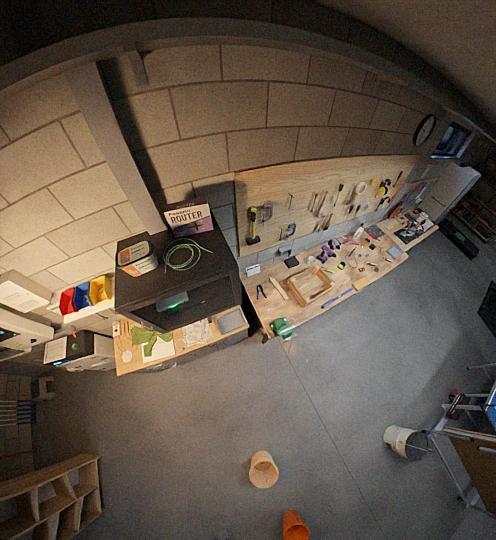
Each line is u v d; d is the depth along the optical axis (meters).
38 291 0.707
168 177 0.698
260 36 0.300
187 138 0.604
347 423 1.513
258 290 1.593
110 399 1.605
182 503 1.002
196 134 0.606
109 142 0.452
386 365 1.873
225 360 1.999
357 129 0.862
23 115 0.268
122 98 0.398
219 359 2.005
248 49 0.415
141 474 1.143
